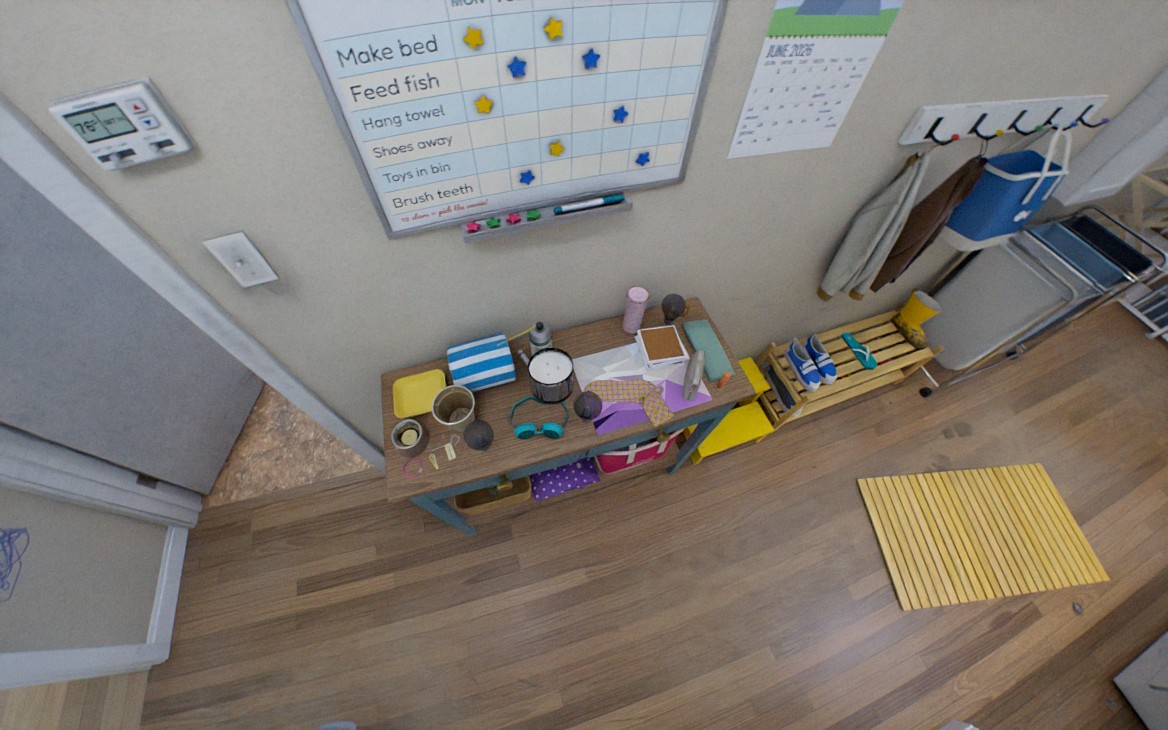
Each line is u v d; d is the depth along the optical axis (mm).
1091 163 1116
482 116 565
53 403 972
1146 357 1889
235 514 1482
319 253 675
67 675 914
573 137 636
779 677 1181
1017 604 1255
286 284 703
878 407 1749
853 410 1744
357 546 1430
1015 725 1054
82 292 1033
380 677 1190
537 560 1414
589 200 743
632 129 653
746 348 1588
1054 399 1748
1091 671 1116
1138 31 762
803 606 1301
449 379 974
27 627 843
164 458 1319
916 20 618
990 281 1396
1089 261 1347
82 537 1045
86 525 1067
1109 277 1297
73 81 376
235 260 623
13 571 850
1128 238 2172
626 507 1524
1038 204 1029
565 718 1134
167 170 485
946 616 1251
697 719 1125
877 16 594
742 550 1420
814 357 1526
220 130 472
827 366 1487
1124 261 1373
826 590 1326
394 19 435
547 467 958
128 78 394
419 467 847
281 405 1773
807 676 1178
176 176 495
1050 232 1454
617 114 616
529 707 1151
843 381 1515
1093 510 1431
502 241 785
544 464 932
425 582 1365
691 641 1254
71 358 1014
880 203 973
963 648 1191
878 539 1409
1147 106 957
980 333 1472
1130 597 1235
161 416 1305
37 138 393
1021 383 1807
